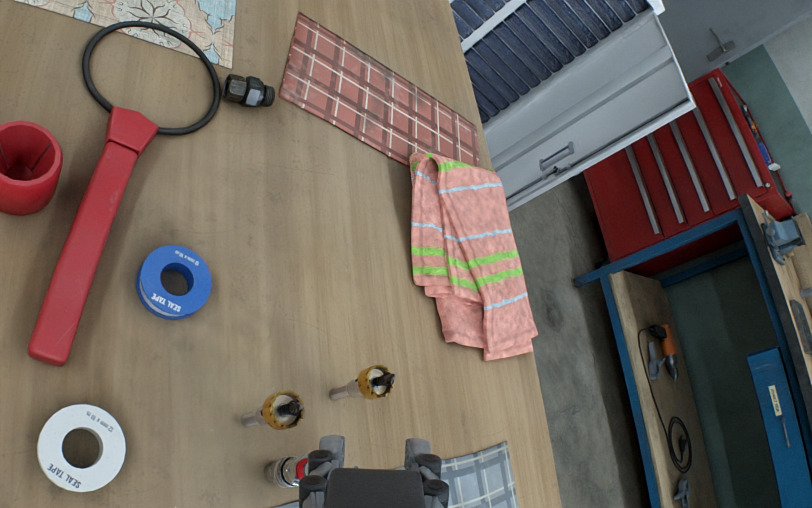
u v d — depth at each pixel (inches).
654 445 77.46
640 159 95.04
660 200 90.66
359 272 19.77
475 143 28.43
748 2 85.30
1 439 10.67
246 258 16.96
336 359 17.63
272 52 21.43
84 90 15.40
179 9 19.05
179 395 13.91
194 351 14.68
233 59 19.90
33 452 11.03
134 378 13.31
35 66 14.57
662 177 90.89
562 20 61.65
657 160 90.81
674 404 87.38
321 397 16.69
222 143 18.08
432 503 8.28
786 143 87.10
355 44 25.32
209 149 17.64
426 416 19.08
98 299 13.48
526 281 85.10
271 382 15.82
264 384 15.64
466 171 23.98
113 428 11.96
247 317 16.17
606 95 57.08
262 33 21.50
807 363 60.77
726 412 89.31
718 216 81.42
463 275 22.02
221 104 18.70
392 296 20.35
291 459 13.60
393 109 24.90
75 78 15.33
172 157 16.61
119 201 14.11
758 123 92.04
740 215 71.69
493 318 22.19
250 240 17.32
